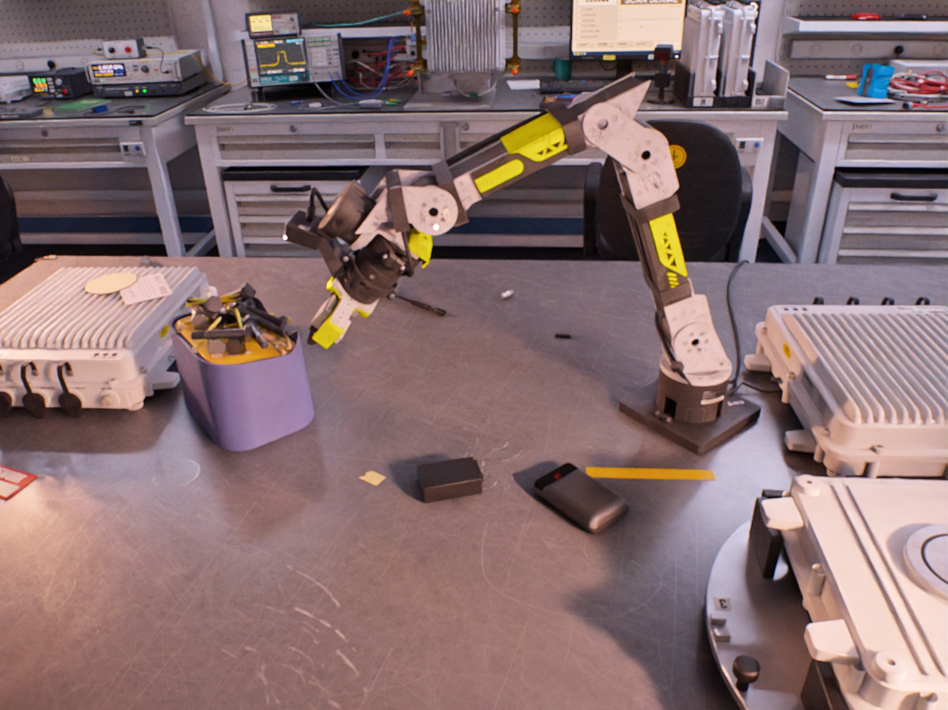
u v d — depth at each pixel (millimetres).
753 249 3074
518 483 926
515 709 653
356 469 959
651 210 857
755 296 1373
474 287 1444
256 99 3199
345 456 984
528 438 1008
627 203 890
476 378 1148
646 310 1335
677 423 1001
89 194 4054
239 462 979
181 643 725
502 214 4011
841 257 2989
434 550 828
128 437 1035
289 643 722
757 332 1155
